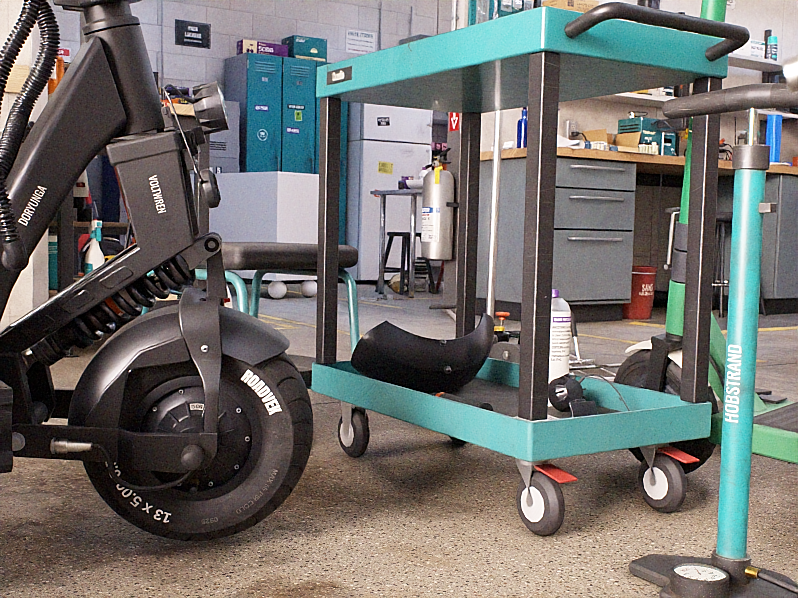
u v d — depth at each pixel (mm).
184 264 1334
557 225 4965
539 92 1416
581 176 5027
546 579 1329
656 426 1581
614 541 1500
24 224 1202
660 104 6081
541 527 1498
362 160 8090
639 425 1560
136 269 1286
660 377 1854
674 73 1575
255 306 2428
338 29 8618
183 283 1345
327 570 1344
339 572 1337
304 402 1386
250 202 6426
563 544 1480
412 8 8962
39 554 1381
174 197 1275
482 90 1815
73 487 1734
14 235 1167
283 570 1340
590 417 1501
